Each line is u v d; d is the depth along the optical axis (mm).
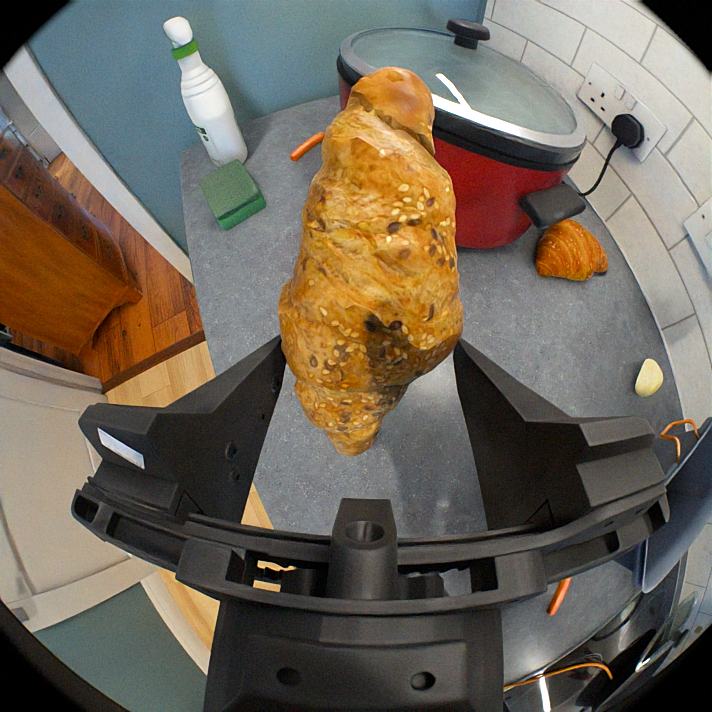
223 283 342
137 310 1334
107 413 53
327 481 289
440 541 58
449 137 186
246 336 326
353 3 249
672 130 131
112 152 339
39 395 732
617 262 341
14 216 454
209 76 239
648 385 244
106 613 550
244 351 322
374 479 289
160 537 58
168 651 679
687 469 197
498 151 182
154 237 587
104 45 132
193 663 739
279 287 338
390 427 300
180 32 145
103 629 466
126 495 55
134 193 457
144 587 869
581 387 302
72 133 234
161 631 752
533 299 328
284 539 60
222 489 81
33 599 223
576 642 203
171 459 58
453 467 289
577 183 373
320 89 432
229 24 226
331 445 298
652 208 245
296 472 292
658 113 135
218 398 82
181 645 784
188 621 948
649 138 177
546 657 204
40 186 564
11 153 335
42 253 675
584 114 267
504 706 116
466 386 110
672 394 290
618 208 313
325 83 421
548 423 61
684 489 194
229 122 307
